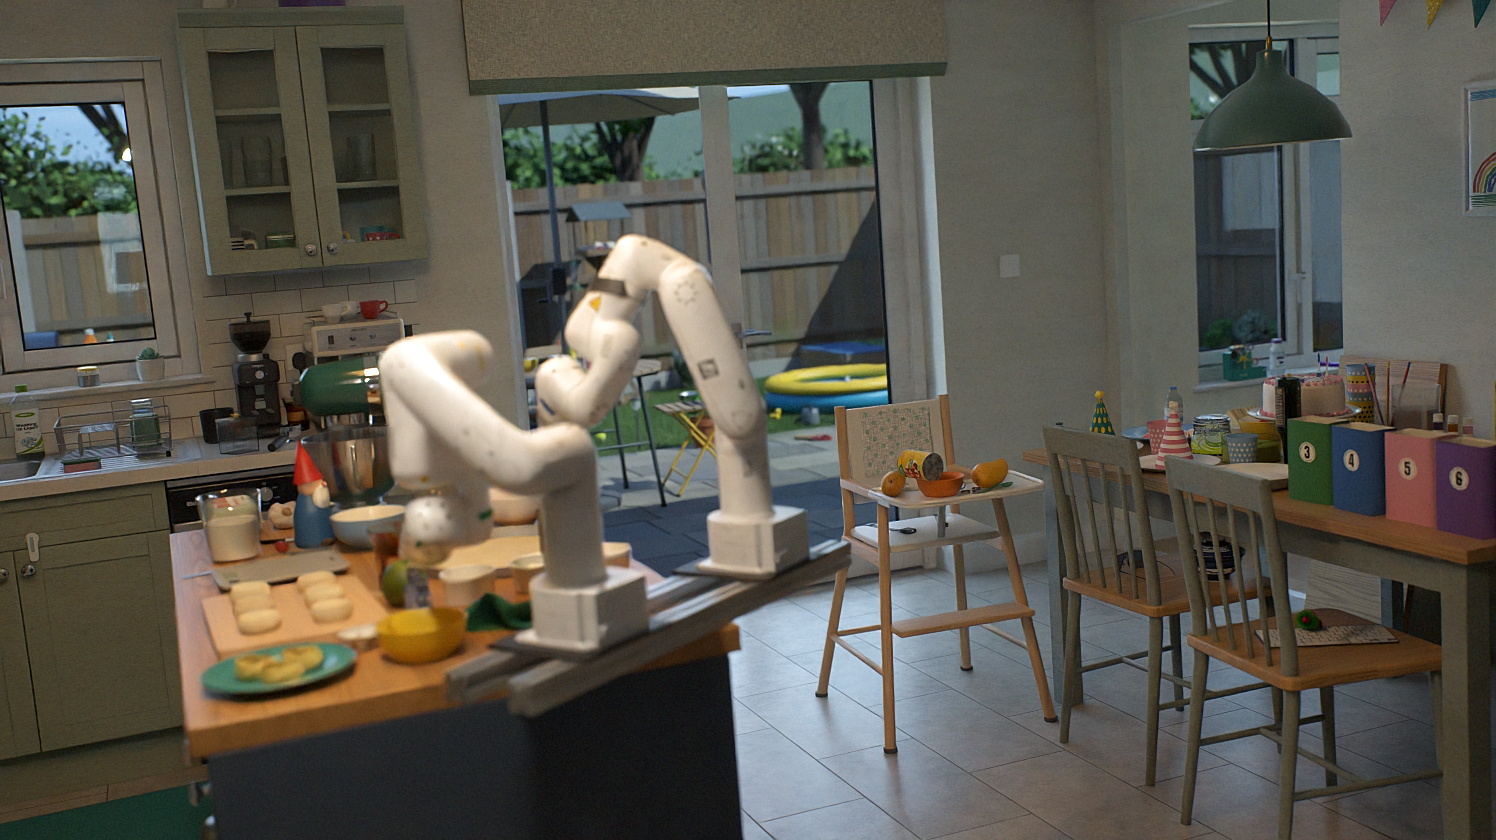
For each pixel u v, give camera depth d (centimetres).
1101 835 344.7
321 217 451.9
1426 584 302.0
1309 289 654.0
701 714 212.0
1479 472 290.5
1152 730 369.1
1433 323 449.2
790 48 534.0
